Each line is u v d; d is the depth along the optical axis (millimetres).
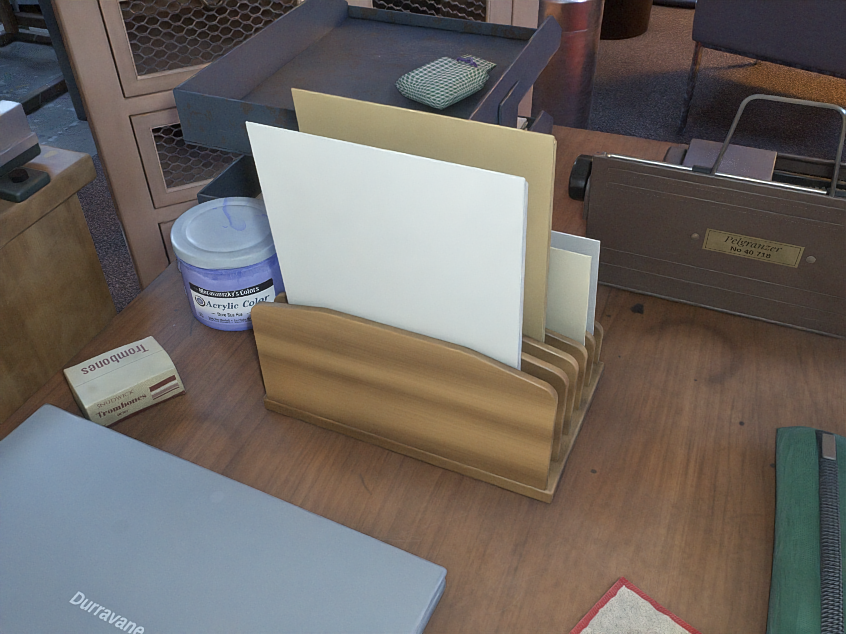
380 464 583
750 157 714
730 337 681
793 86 2767
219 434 608
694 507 549
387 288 498
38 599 480
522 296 461
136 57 1339
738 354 665
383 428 579
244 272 662
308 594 479
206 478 547
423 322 505
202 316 697
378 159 431
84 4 1141
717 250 638
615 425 607
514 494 560
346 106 479
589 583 507
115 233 2157
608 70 2902
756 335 682
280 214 493
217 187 801
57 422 590
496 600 499
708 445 591
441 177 421
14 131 693
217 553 502
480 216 428
